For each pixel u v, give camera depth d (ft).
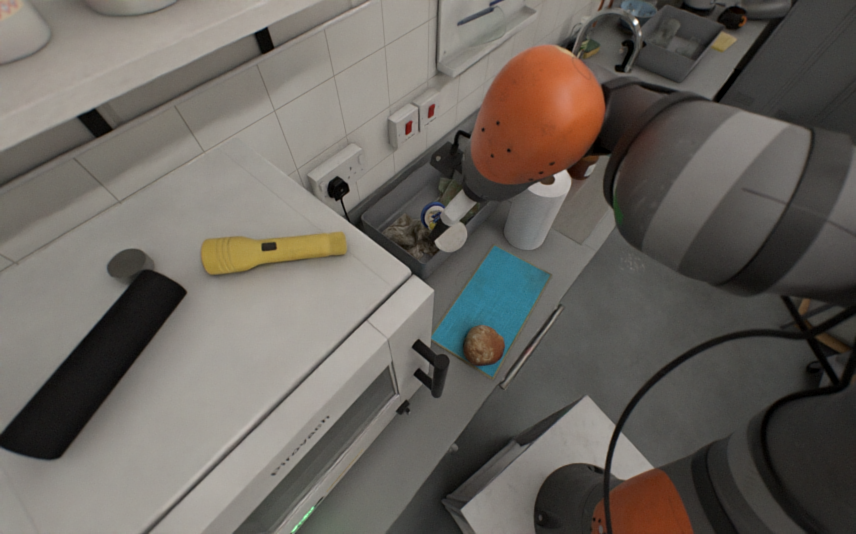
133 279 1.480
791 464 0.983
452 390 2.934
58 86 0.998
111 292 1.486
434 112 3.520
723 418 5.714
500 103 1.243
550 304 3.335
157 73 1.133
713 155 0.895
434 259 3.226
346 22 2.354
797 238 0.815
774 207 0.829
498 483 2.742
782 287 0.942
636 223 1.049
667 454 5.439
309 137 2.661
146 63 1.097
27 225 1.686
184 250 1.594
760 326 6.508
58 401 1.129
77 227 1.847
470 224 3.444
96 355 1.202
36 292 1.478
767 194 0.833
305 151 2.708
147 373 1.330
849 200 0.804
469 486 4.743
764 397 5.890
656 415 5.711
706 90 5.010
